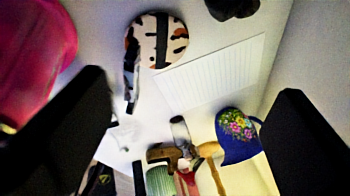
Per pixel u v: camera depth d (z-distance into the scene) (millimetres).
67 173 55
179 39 240
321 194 50
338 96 257
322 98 287
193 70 327
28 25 155
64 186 56
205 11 247
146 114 392
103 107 77
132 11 218
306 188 55
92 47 238
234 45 310
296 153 61
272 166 75
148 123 422
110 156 495
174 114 425
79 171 63
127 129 415
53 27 182
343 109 256
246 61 352
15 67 129
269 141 80
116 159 521
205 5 240
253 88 441
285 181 65
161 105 383
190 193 729
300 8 270
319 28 250
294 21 290
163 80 324
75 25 211
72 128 55
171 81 332
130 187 3610
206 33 275
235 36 297
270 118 81
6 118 115
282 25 309
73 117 55
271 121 80
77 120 58
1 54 124
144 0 213
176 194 639
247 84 416
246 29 292
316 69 279
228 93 422
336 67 245
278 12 285
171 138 520
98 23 217
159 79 319
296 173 60
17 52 137
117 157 512
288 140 66
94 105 68
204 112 460
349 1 203
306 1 256
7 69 125
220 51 311
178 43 244
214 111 472
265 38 321
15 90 123
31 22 159
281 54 350
